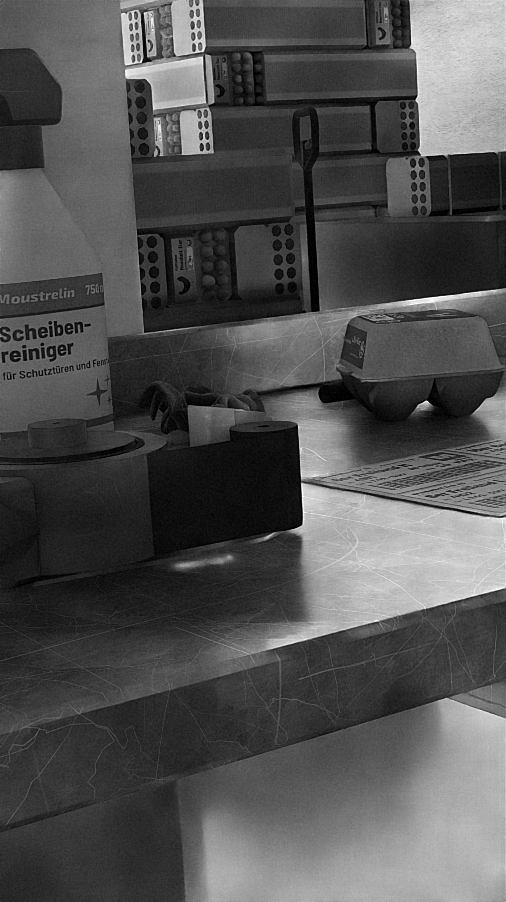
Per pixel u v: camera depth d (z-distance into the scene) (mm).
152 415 1130
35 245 1053
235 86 7059
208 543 771
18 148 1056
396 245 6052
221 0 6945
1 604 704
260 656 610
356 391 1156
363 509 851
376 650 639
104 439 779
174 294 5093
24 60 1054
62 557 731
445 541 769
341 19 7309
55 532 729
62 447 761
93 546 734
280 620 652
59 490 726
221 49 6986
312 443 1063
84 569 734
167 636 640
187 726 592
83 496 729
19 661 618
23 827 1542
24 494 719
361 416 1163
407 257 6010
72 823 1572
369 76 7432
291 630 637
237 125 7059
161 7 7178
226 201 5159
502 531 782
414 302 1388
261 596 691
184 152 7199
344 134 7387
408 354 1105
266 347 1305
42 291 1055
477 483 892
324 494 896
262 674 608
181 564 756
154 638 638
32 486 723
